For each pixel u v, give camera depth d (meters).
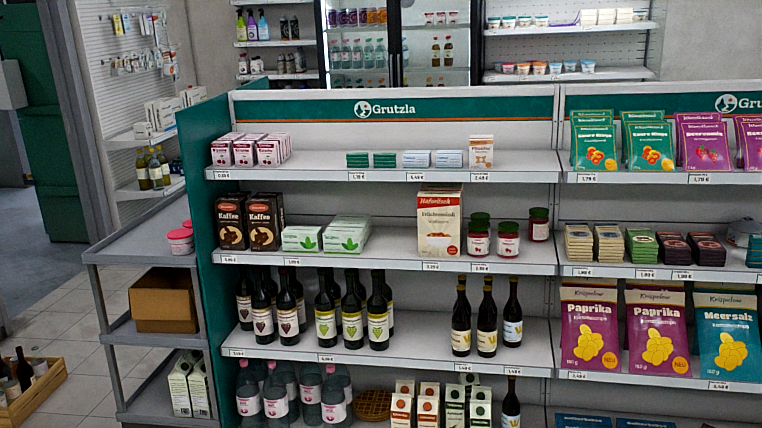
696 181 1.923
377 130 2.346
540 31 4.649
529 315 2.484
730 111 2.105
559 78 4.706
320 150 2.402
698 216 2.238
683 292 2.172
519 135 2.256
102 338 2.434
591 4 4.883
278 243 2.293
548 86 2.191
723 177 1.905
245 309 2.440
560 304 2.445
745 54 4.902
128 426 2.573
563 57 5.046
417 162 2.098
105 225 4.489
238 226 2.265
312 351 2.317
